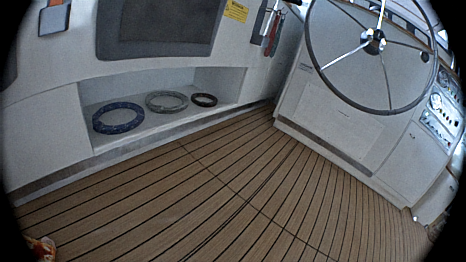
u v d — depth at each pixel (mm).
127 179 485
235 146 822
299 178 721
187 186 546
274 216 516
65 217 257
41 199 236
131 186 468
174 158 645
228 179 626
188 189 537
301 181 705
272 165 762
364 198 661
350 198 651
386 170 627
